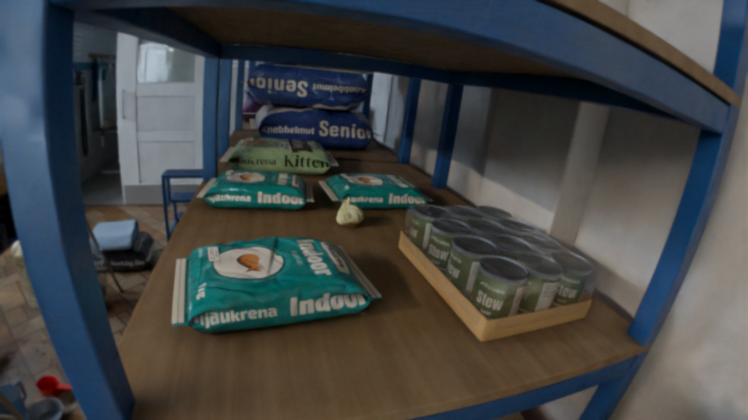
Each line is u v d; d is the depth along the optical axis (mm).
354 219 761
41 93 149
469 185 1286
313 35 630
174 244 599
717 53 343
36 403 1042
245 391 338
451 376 402
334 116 1534
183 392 318
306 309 444
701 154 390
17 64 136
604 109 689
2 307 1514
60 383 1230
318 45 806
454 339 468
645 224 631
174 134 3130
